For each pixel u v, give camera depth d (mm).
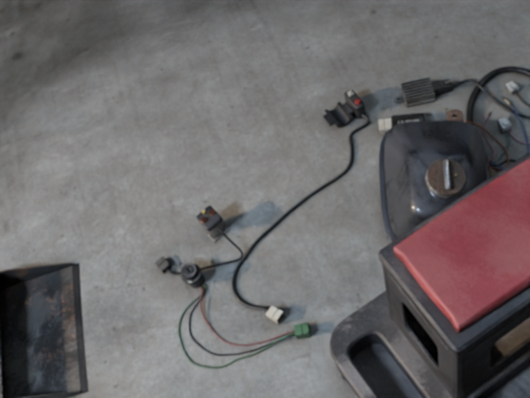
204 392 1196
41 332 1239
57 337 1235
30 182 1346
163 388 1201
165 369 1211
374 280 1245
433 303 850
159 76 1409
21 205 1330
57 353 1226
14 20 1505
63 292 1262
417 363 1051
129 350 1224
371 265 1253
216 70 1404
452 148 1160
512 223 856
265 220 1289
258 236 1280
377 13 1432
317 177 1311
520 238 850
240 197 1306
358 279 1246
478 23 1413
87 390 1204
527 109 1341
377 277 1246
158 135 1361
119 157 1350
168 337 1229
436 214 885
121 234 1295
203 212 1233
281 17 1441
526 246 846
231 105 1373
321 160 1322
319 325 1224
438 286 835
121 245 1288
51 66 1443
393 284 916
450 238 853
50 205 1325
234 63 1407
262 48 1416
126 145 1358
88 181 1337
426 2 1437
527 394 1083
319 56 1401
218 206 1303
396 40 1406
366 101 1360
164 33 1448
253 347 1217
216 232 1264
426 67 1381
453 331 839
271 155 1331
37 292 1265
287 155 1329
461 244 850
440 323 843
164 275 1265
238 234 1283
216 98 1381
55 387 1206
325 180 1309
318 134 1341
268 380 1198
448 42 1399
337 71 1386
